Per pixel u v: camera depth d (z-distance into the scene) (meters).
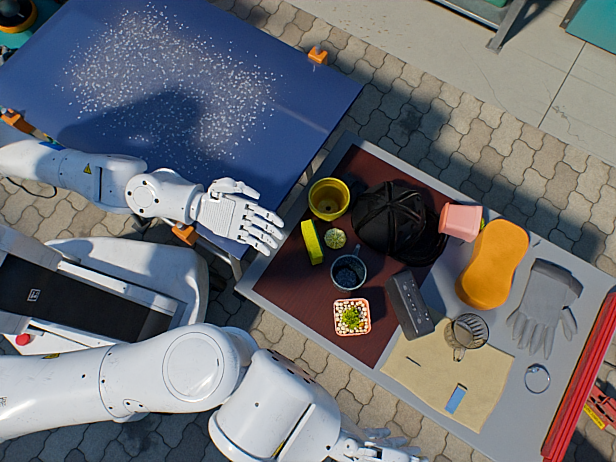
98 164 0.775
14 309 0.915
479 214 1.060
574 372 1.021
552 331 1.034
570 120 1.945
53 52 1.105
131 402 0.444
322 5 2.169
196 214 0.788
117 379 0.446
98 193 0.804
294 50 1.094
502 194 1.842
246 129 1.022
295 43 2.101
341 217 1.164
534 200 1.831
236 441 0.407
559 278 1.072
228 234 0.792
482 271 1.048
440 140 1.926
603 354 1.000
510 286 1.036
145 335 1.245
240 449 0.406
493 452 0.985
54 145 0.842
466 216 1.066
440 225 1.102
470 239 1.090
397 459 0.456
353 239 1.144
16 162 0.830
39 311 0.979
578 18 1.990
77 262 1.387
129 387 0.440
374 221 1.056
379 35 2.107
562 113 1.957
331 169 1.209
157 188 0.756
